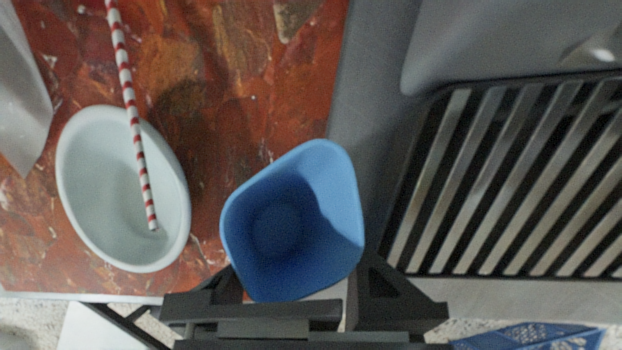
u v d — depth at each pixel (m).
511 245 0.153
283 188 0.134
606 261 0.129
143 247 0.191
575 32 0.077
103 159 0.152
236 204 0.104
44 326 1.477
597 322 0.189
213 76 0.138
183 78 0.141
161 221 0.185
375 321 0.091
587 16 0.071
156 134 0.127
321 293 0.210
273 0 0.119
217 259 0.203
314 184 0.115
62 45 0.140
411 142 0.115
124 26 0.132
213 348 0.087
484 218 0.126
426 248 0.138
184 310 0.099
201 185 0.172
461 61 0.091
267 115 0.145
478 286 0.187
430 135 0.129
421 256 0.141
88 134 0.133
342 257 0.112
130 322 0.522
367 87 0.134
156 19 0.129
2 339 1.514
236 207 0.107
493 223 0.126
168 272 0.217
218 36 0.129
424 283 0.192
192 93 0.144
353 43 0.125
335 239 0.120
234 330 0.089
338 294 0.208
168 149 0.131
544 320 0.195
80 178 0.151
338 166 0.087
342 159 0.082
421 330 0.094
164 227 0.187
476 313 0.200
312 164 0.097
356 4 0.118
